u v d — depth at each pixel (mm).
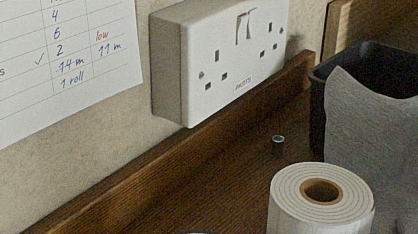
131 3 349
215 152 516
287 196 375
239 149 535
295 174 398
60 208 385
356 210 363
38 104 311
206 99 426
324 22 674
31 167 354
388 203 448
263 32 468
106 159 413
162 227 434
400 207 443
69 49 318
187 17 396
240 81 461
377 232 409
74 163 386
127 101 412
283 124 579
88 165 398
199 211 452
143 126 438
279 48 503
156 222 439
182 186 482
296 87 625
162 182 457
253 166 510
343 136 443
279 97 595
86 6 319
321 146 517
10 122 298
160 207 456
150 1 399
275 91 582
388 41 792
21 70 295
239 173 500
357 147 439
